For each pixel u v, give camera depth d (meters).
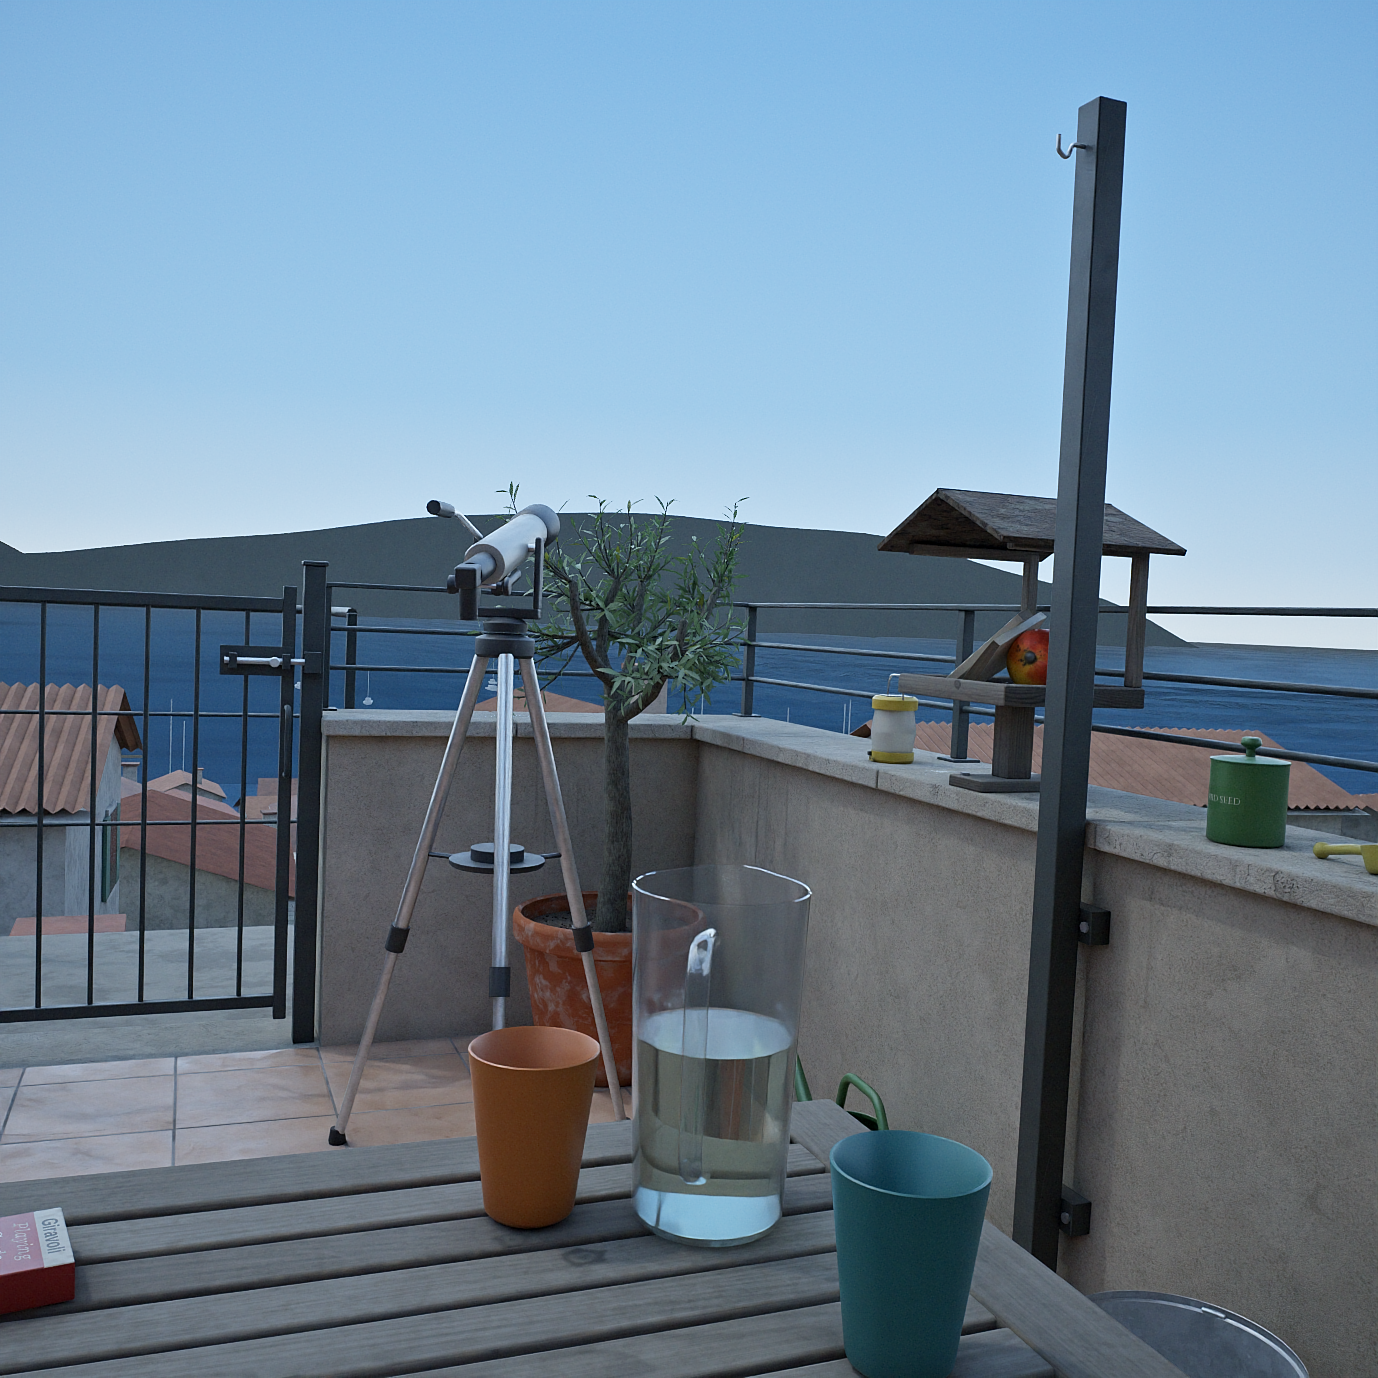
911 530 2.278
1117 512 2.245
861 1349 0.592
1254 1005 1.631
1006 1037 2.121
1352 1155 1.487
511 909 3.263
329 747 3.078
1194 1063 1.725
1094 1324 0.650
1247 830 1.702
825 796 2.740
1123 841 1.825
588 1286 0.676
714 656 2.972
